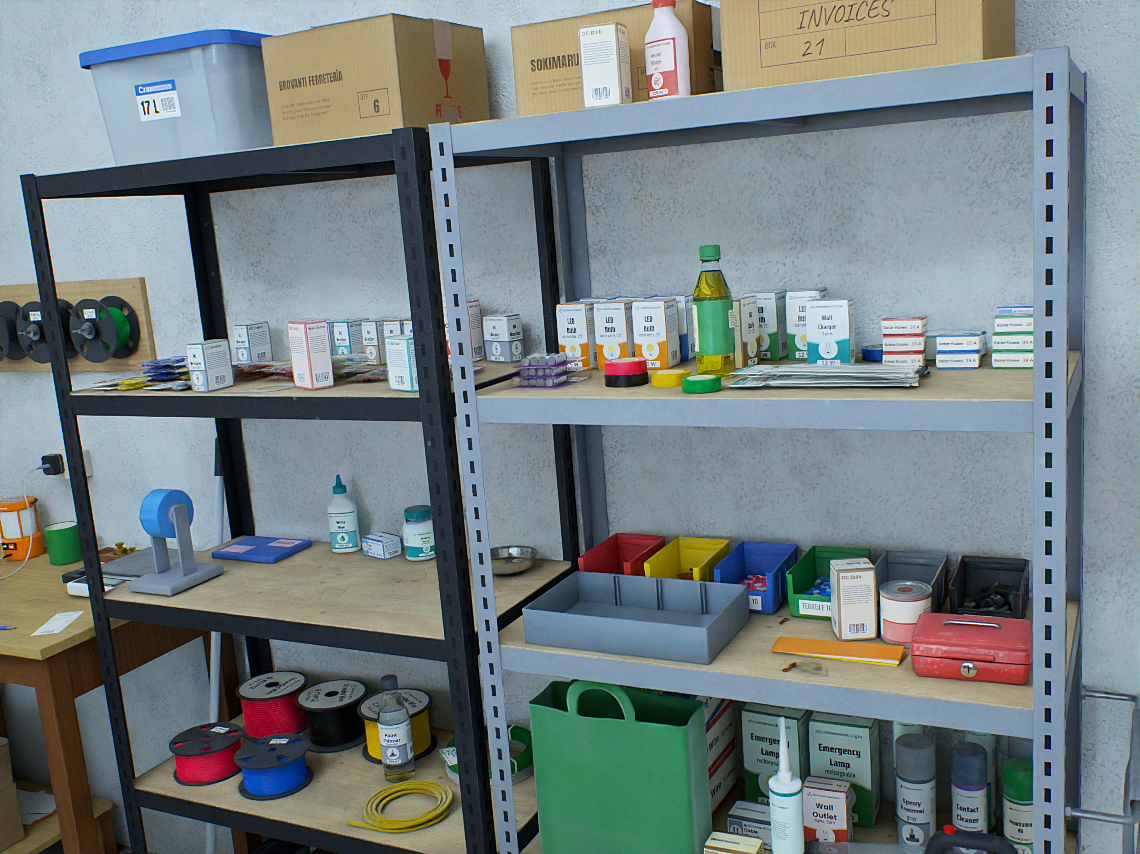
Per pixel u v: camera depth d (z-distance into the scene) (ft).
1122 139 5.563
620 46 5.242
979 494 6.217
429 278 5.816
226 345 6.880
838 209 6.242
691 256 6.676
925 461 6.311
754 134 6.335
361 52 6.213
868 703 5.207
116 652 7.967
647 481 7.107
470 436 5.874
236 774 7.761
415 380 6.110
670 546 6.833
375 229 7.631
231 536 8.624
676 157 6.593
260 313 8.227
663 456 7.022
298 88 6.491
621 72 5.254
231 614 6.933
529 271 7.175
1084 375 5.829
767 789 6.755
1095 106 5.586
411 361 6.083
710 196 6.550
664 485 7.060
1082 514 5.895
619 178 6.777
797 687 5.350
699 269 6.670
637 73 5.561
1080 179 5.663
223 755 7.702
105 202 8.687
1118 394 5.804
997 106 5.756
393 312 7.704
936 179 5.984
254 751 7.574
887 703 5.166
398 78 6.126
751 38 5.145
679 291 6.754
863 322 6.307
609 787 6.084
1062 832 4.922
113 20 8.281
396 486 7.996
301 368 6.536
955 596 5.722
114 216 8.675
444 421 5.964
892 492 6.429
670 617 6.264
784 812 5.646
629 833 6.073
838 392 5.134
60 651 7.441
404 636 6.357
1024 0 5.630
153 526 7.389
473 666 6.265
